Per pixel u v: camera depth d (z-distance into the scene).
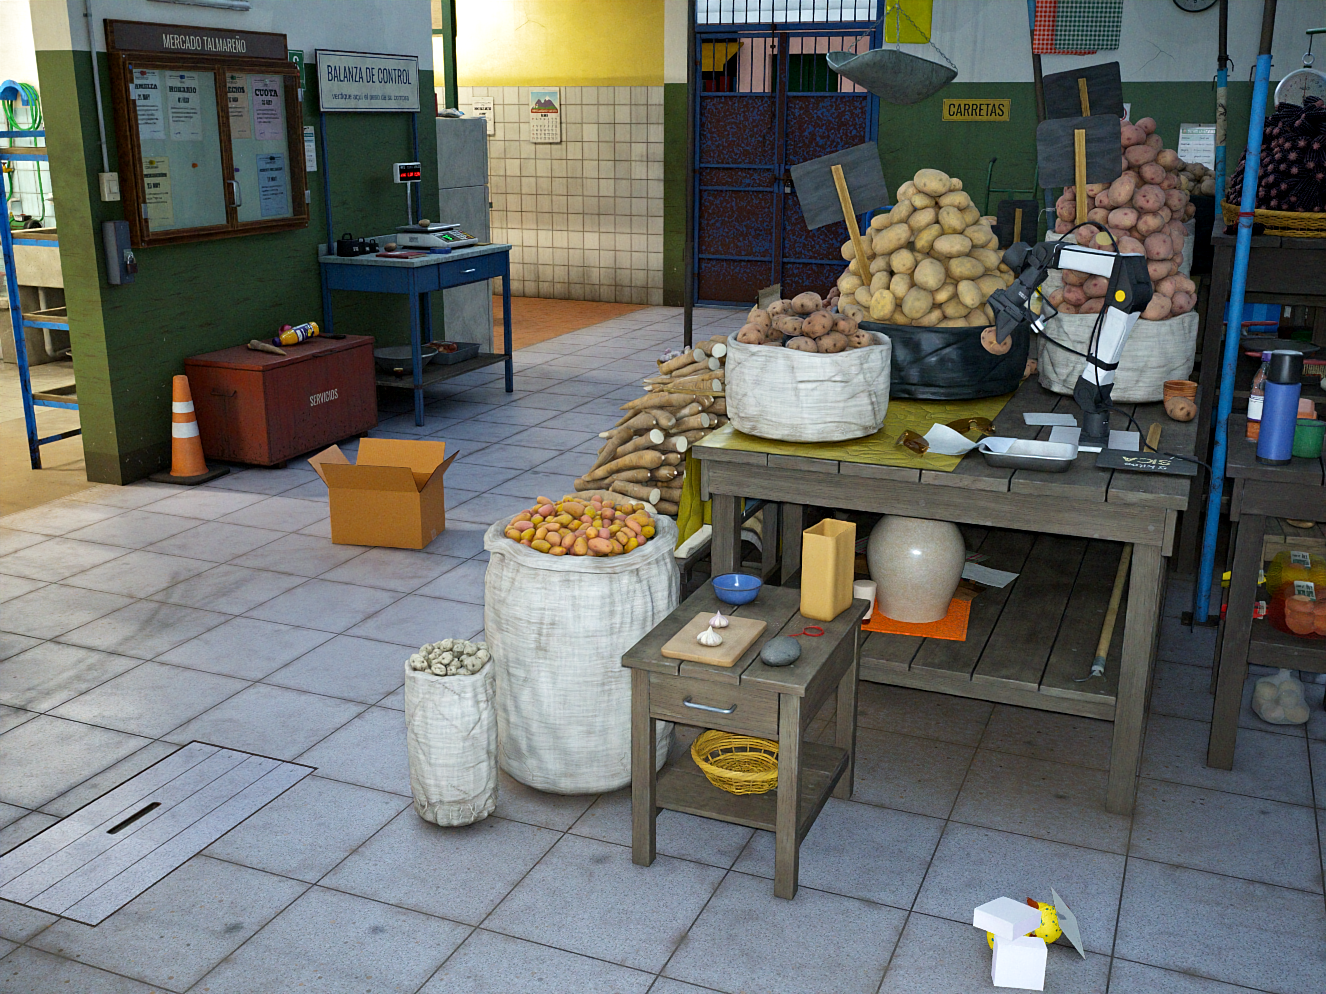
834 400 3.214
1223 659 3.280
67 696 3.737
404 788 3.239
